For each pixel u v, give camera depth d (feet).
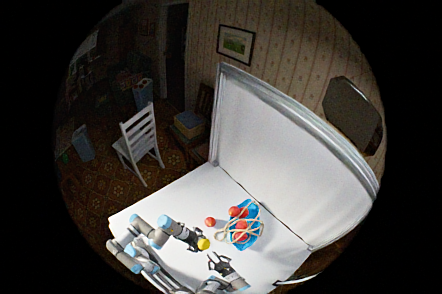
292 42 3.303
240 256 2.803
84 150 6.192
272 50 3.876
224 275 1.827
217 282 1.764
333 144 1.719
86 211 4.757
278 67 4.019
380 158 2.165
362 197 1.513
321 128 1.794
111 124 8.811
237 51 4.722
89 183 5.871
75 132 5.829
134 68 10.020
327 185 2.151
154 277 2.097
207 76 6.388
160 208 3.432
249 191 3.905
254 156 3.262
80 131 5.901
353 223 1.611
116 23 9.973
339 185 1.937
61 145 6.803
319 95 3.462
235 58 4.901
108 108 8.919
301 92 3.844
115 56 12.999
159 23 7.131
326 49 2.669
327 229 2.305
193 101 7.945
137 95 8.774
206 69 6.241
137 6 8.484
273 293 3.122
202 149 6.083
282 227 3.308
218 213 3.523
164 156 7.693
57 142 6.665
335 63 2.674
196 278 2.318
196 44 5.968
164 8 6.413
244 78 2.425
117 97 8.967
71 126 8.228
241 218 3.435
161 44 8.170
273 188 3.205
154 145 6.380
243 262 2.692
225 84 3.014
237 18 4.044
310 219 2.647
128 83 8.911
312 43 2.887
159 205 3.480
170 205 3.525
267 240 3.082
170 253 2.699
